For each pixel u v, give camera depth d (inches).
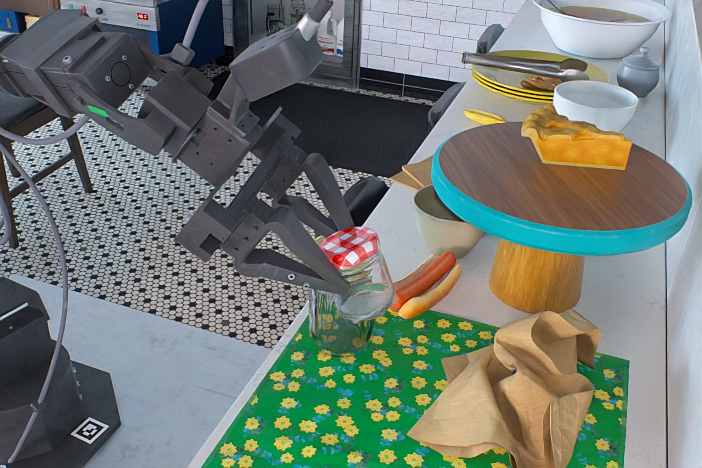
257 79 16.82
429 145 46.73
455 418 24.78
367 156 129.00
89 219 107.02
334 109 147.79
